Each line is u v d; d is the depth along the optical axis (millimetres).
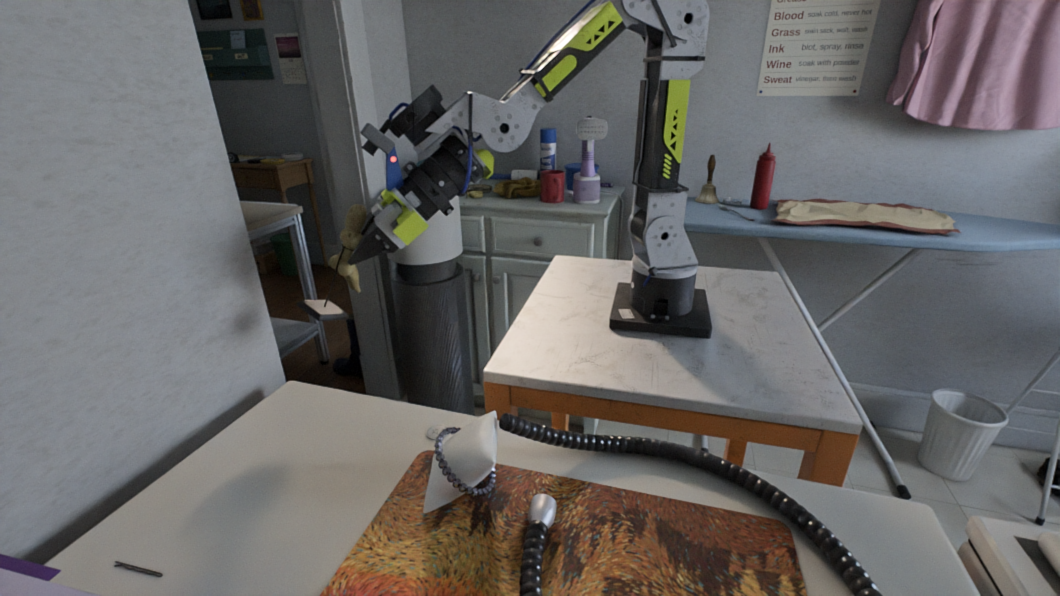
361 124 1661
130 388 497
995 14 1316
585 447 500
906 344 1783
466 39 1825
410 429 551
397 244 558
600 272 900
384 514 441
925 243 1279
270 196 3585
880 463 1726
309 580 385
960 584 376
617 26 545
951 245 1263
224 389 604
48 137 411
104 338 469
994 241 1251
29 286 410
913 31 1387
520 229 1608
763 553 400
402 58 1889
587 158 1550
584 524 428
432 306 1523
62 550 454
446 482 436
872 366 1850
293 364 2379
